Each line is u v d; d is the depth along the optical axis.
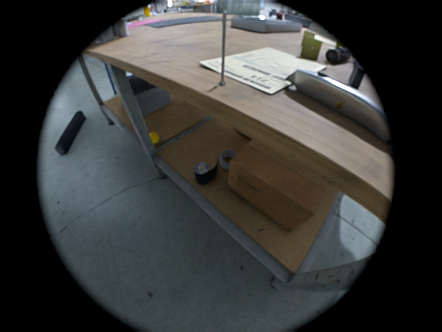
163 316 0.658
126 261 0.810
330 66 0.290
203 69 0.248
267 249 0.626
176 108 1.259
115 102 1.354
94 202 1.026
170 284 0.751
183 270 0.794
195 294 0.726
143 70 0.265
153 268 0.795
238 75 0.230
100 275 0.753
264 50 0.325
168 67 0.258
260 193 0.632
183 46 0.350
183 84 0.213
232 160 0.630
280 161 0.623
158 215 0.980
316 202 0.515
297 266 0.581
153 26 0.625
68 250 0.814
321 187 0.548
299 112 0.172
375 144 0.142
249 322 0.646
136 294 0.713
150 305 0.686
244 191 0.711
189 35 0.440
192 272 0.789
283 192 0.541
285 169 0.601
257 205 0.711
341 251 0.827
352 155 0.132
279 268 0.595
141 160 1.260
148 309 0.673
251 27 0.499
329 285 0.341
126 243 0.870
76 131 1.476
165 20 0.779
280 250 0.622
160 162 0.934
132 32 0.581
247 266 0.806
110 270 0.775
